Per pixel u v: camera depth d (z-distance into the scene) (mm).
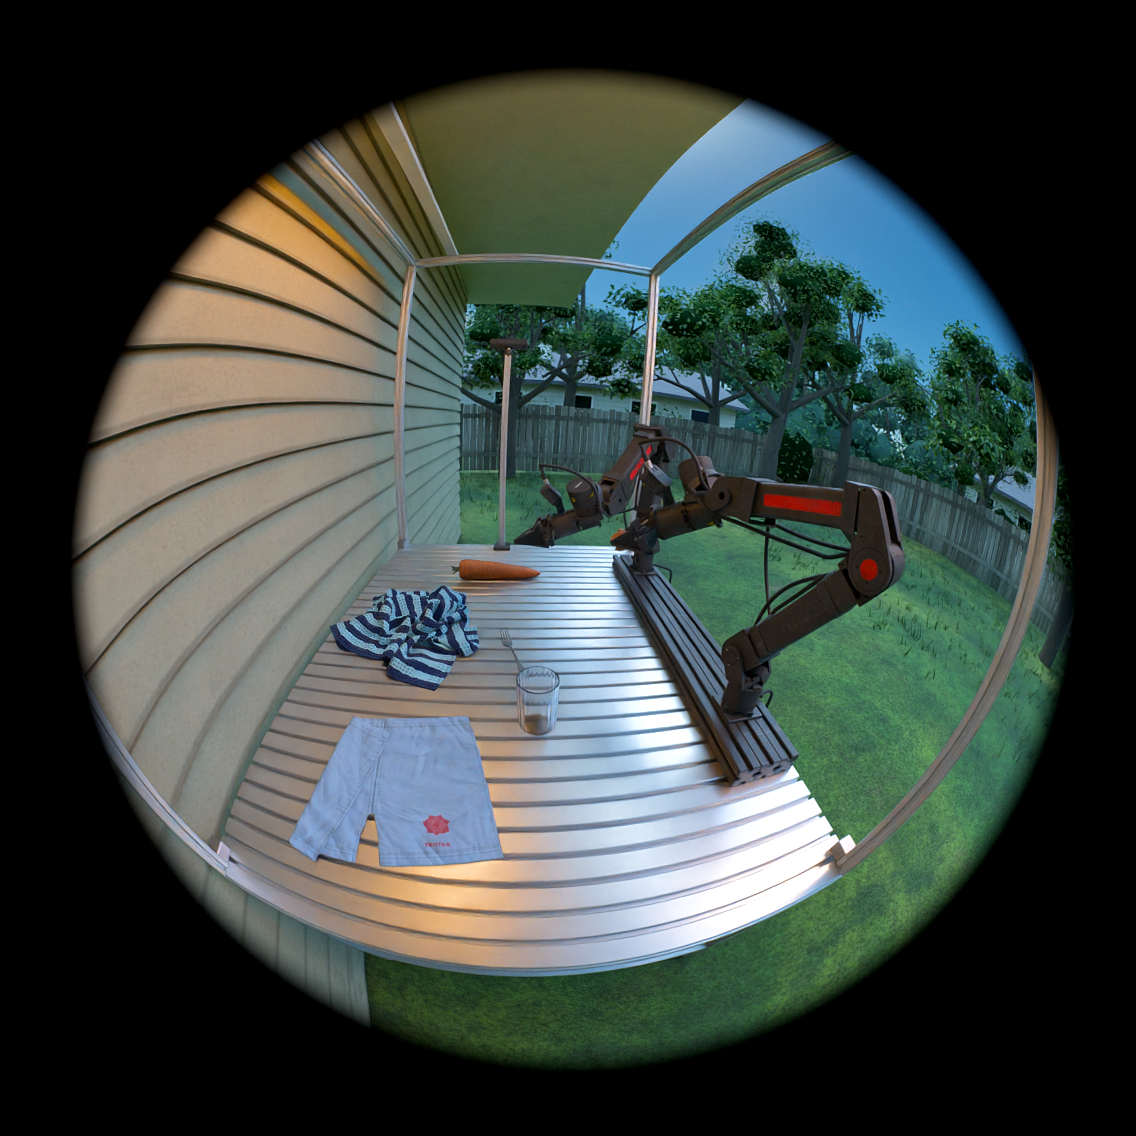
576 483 795
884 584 299
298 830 290
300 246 365
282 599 630
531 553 1303
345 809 357
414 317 1381
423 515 2063
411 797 408
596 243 1758
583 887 318
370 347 986
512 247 1836
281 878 209
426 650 719
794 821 379
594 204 1242
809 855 316
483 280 2466
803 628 421
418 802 403
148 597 216
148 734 156
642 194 1081
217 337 265
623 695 657
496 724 568
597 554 1338
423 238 1153
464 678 667
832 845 318
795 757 459
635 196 1111
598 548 1398
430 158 643
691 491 566
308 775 391
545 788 459
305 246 384
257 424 484
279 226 245
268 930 164
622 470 868
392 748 482
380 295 935
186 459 290
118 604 142
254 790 319
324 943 298
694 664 688
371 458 1158
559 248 1866
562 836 387
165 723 208
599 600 1007
